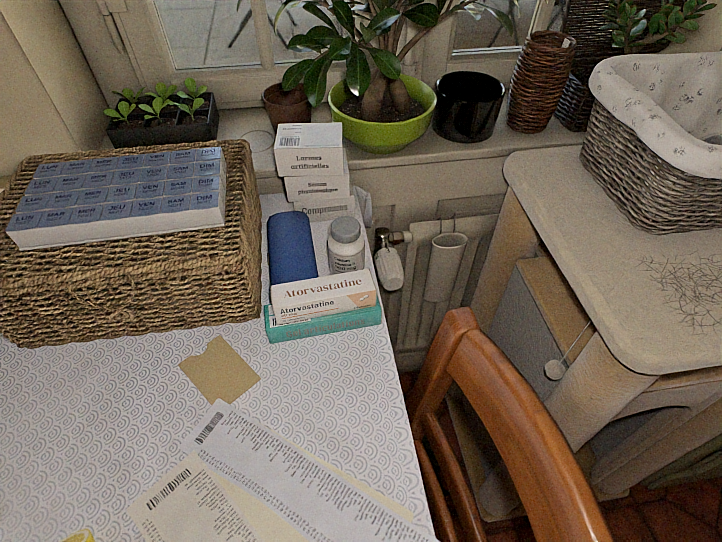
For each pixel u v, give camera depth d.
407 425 0.477
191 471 0.445
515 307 0.842
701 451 0.954
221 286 0.502
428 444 1.051
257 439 0.465
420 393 0.576
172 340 0.548
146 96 0.765
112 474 0.443
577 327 0.703
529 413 0.382
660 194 0.545
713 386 0.677
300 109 0.708
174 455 0.456
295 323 0.528
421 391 0.572
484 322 0.976
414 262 0.918
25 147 0.661
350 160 0.724
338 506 0.423
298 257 0.591
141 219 0.475
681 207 0.550
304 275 0.570
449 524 0.594
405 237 0.856
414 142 0.760
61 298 0.473
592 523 0.322
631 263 0.560
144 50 0.723
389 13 0.520
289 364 0.527
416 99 0.766
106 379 0.512
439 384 0.539
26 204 0.479
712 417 0.760
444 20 0.763
